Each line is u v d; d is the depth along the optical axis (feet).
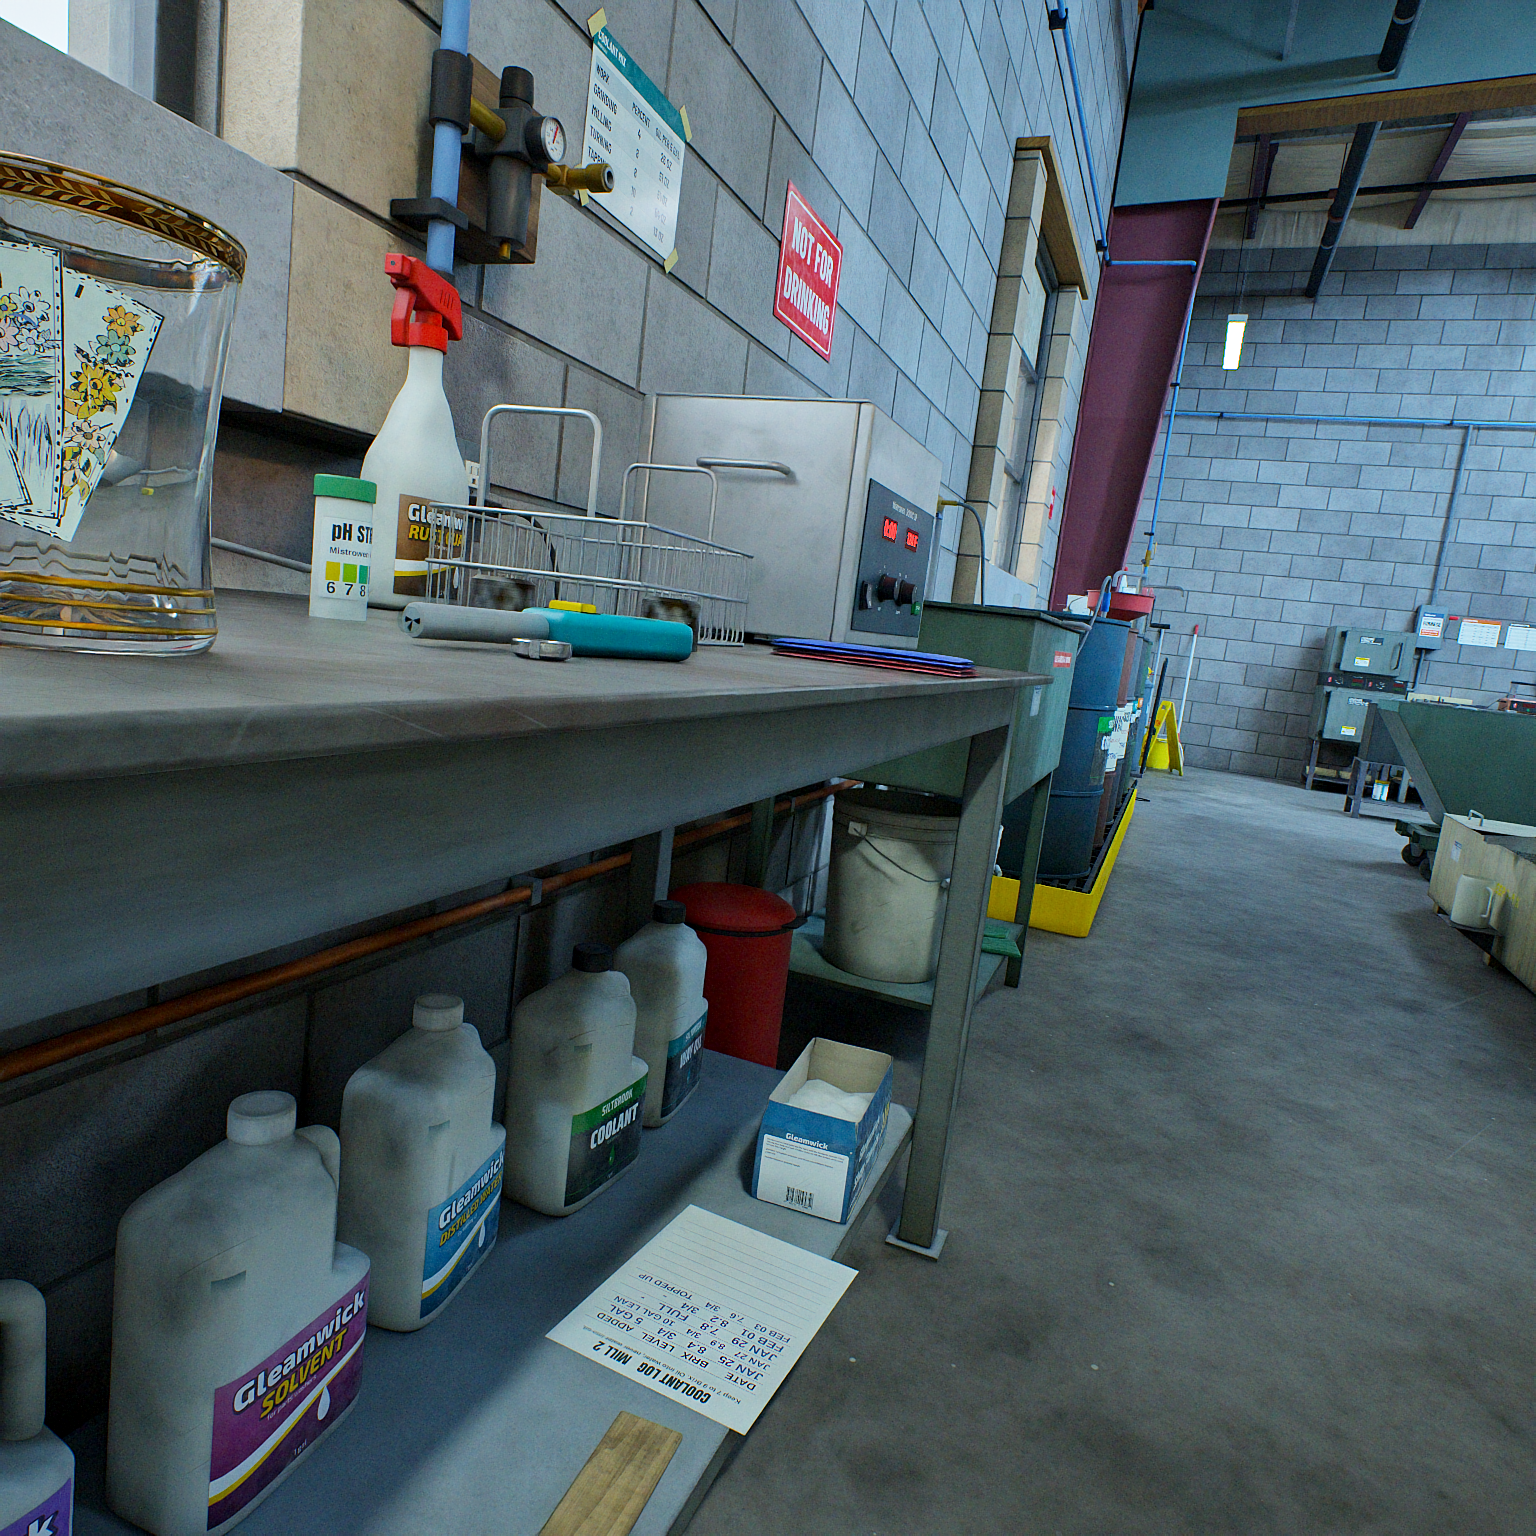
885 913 7.059
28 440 0.835
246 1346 2.442
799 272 7.143
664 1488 2.774
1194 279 20.393
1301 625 31.099
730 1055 6.108
